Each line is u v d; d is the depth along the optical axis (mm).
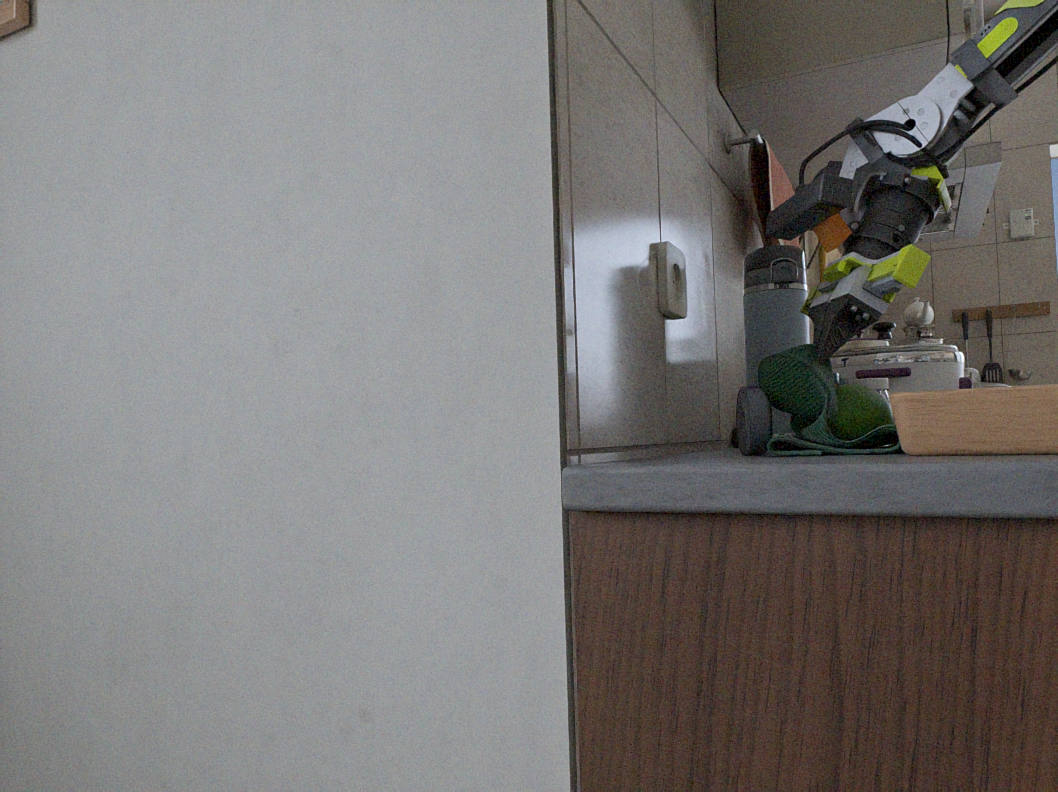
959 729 496
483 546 656
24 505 946
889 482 500
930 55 1100
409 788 683
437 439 680
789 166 1544
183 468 823
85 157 911
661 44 921
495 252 659
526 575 638
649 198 850
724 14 1185
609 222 733
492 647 650
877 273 711
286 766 747
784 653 545
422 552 684
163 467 837
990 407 567
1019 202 3317
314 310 747
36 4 963
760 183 1323
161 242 848
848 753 525
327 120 747
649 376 821
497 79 663
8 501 961
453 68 684
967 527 497
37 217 950
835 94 1219
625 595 599
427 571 681
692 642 575
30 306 951
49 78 947
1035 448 557
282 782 749
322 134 749
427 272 690
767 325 971
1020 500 468
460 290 674
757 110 1271
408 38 706
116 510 869
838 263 751
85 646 887
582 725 612
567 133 651
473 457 663
